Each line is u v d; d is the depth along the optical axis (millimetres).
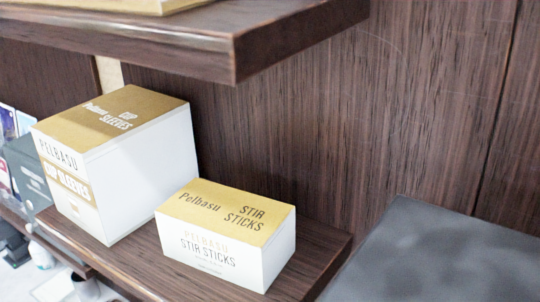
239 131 639
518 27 372
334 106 527
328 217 614
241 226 507
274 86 566
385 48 458
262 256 484
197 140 702
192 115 682
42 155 603
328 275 561
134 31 325
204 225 511
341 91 512
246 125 625
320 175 588
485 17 385
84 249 590
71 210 622
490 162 445
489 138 435
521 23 369
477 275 305
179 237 539
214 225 510
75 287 1173
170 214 530
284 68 544
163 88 694
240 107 616
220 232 499
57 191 626
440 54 426
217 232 500
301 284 525
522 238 335
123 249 586
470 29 398
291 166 611
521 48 379
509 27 377
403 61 453
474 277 303
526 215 445
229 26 294
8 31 448
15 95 1061
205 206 542
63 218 647
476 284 297
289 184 629
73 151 525
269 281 519
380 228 356
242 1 369
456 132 453
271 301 504
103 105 637
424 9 415
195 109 672
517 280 297
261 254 480
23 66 966
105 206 566
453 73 427
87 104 643
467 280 301
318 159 578
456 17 401
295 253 573
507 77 398
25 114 1072
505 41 384
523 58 382
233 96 615
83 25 359
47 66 898
